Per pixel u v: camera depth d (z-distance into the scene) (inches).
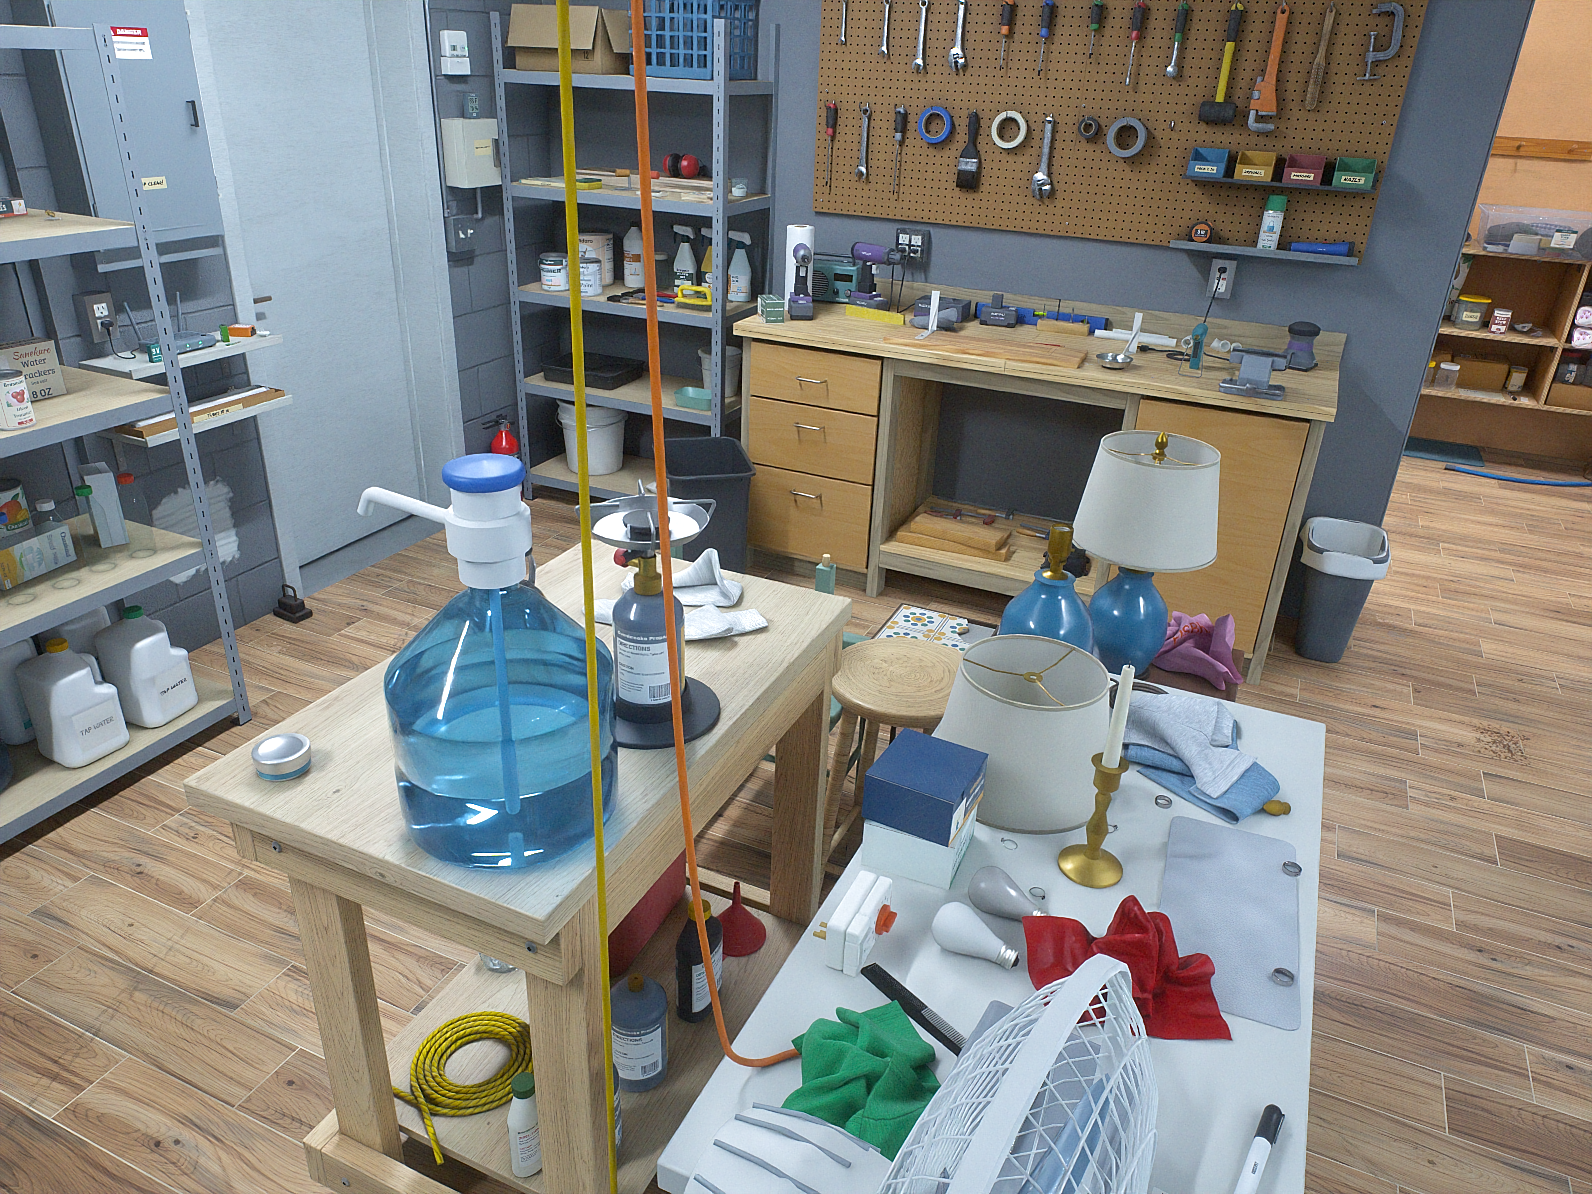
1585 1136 79.81
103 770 106.11
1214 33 130.93
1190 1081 46.98
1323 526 145.40
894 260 147.09
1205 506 78.49
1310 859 60.61
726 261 152.84
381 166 153.24
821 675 74.24
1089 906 56.52
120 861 99.87
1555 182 208.80
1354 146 129.49
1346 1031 87.71
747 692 64.91
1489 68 122.40
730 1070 46.56
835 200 157.57
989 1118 19.27
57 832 103.09
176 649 113.54
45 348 100.14
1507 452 227.49
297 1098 78.41
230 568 136.41
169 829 104.10
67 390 103.50
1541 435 225.48
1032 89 141.40
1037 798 61.01
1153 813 63.79
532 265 176.77
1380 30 124.28
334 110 144.13
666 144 166.02
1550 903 102.41
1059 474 160.47
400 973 89.24
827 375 143.69
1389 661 143.76
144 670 109.72
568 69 30.42
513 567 47.66
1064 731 59.97
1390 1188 75.44
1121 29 134.74
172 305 121.90
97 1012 84.53
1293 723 73.26
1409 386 137.57
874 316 150.42
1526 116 206.81
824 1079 44.01
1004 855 59.89
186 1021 84.10
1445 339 225.75
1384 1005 90.33
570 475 180.09
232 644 116.52
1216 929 55.22
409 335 163.25
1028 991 51.18
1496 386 218.06
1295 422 122.51
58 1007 84.81
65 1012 84.40
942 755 58.33
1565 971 94.61
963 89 144.82
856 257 151.35
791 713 70.47
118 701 108.11
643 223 31.52
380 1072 64.91
